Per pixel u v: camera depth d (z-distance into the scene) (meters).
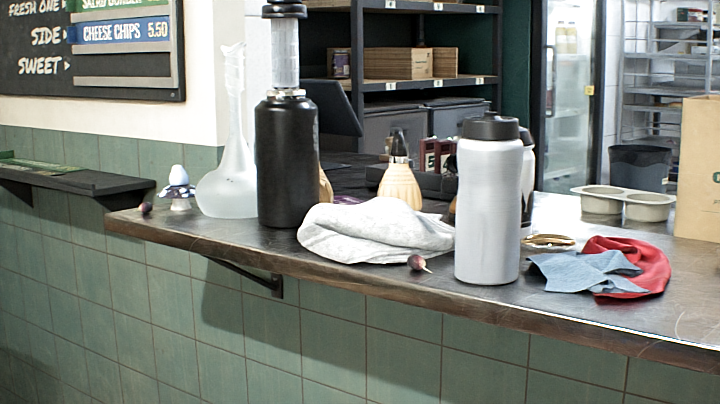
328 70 3.329
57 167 1.866
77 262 1.983
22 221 2.136
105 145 1.802
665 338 0.795
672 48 5.957
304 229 1.097
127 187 1.650
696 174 1.260
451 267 1.052
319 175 1.401
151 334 1.832
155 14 1.558
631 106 5.312
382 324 1.377
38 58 1.893
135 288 1.836
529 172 1.164
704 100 1.228
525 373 1.213
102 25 1.687
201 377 1.742
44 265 2.101
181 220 1.337
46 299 2.133
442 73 3.314
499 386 1.249
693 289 0.944
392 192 1.372
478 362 1.265
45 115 1.952
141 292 1.823
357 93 2.863
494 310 0.920
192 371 1.758
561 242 1.123
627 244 1.081
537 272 1.026
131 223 1.343
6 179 2.005
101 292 1.937
